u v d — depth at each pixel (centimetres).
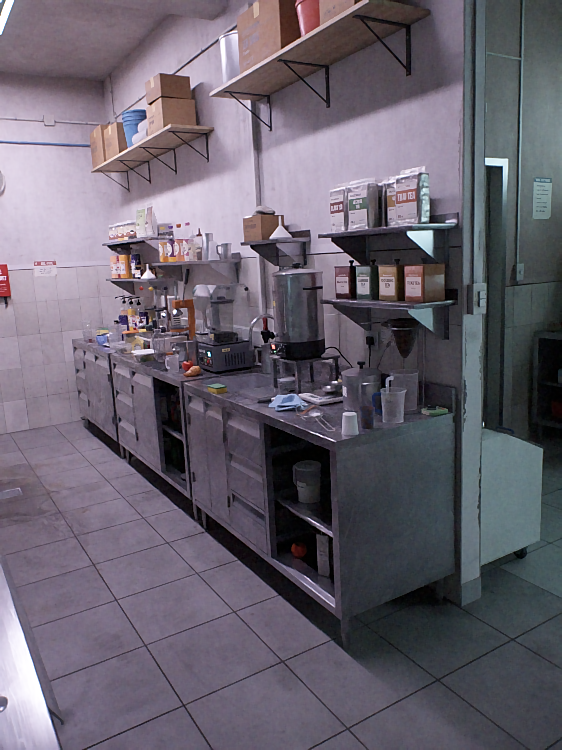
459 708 201.1
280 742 190.8
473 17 218.0
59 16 417.8
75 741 195.5
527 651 227.4
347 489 219.7
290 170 322.8
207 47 380.7
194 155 421.7
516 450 272.4
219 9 358.3
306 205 314.6
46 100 549.7
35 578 300.0
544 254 457.0
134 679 223.3
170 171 461.9
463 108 221.3
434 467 241.6
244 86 310.0
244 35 288.1
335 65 279.4
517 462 273.9
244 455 278.9
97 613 267.0
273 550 270.4
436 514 245.8
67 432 562.5
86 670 229.6
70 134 563.9
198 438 324.7
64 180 566.5
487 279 445.2
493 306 444.0
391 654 229.7
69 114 561.1
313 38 246.4
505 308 442.5
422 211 222.4
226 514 306.4
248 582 286.0
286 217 332.4
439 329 240.9
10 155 540.6
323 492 272.5
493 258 438.2
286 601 268.6
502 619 247.6
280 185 333.2
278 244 312.7
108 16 422.1
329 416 247.2
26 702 100.0
